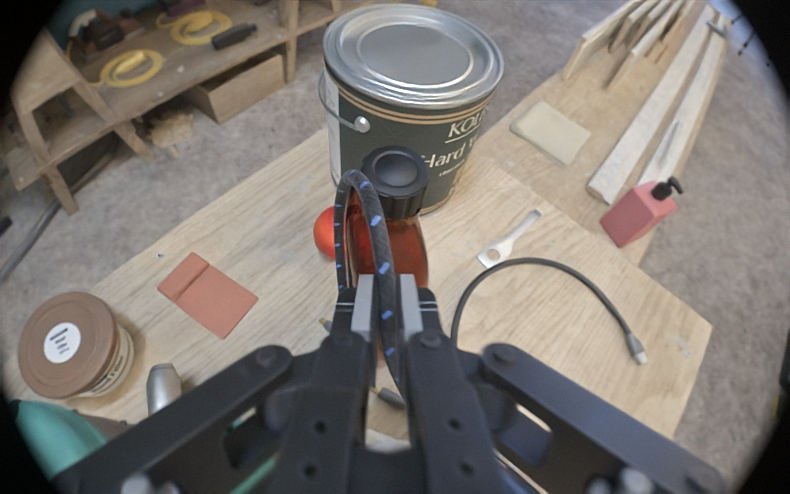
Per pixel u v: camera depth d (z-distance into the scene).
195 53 1.360
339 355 0.090
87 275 1.125
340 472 0.056
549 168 0.870
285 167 0.425
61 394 0.230
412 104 0.266
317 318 0.339
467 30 0.327
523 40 2.152
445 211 0.419
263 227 0.381
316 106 1.636
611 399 0.330
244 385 0.080
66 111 1.146
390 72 0.289
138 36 1.396
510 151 0.883
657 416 0.326
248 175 1.401
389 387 0.316
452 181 0.379
